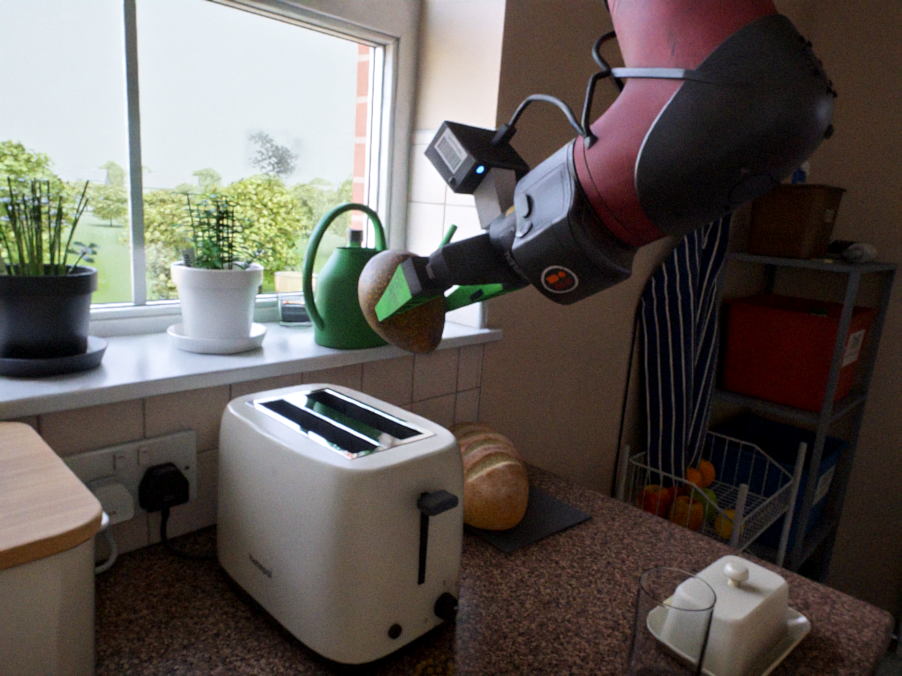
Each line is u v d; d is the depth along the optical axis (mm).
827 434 1971
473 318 1076
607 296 1366
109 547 699
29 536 397
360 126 1236
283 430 598
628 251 400
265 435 592
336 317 853
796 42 323
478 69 1020
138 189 865
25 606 400
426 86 1105
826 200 1586
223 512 660
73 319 673
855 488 1933
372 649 551
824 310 1718
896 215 1787
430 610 594
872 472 1897
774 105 315
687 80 332
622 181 365
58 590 413
